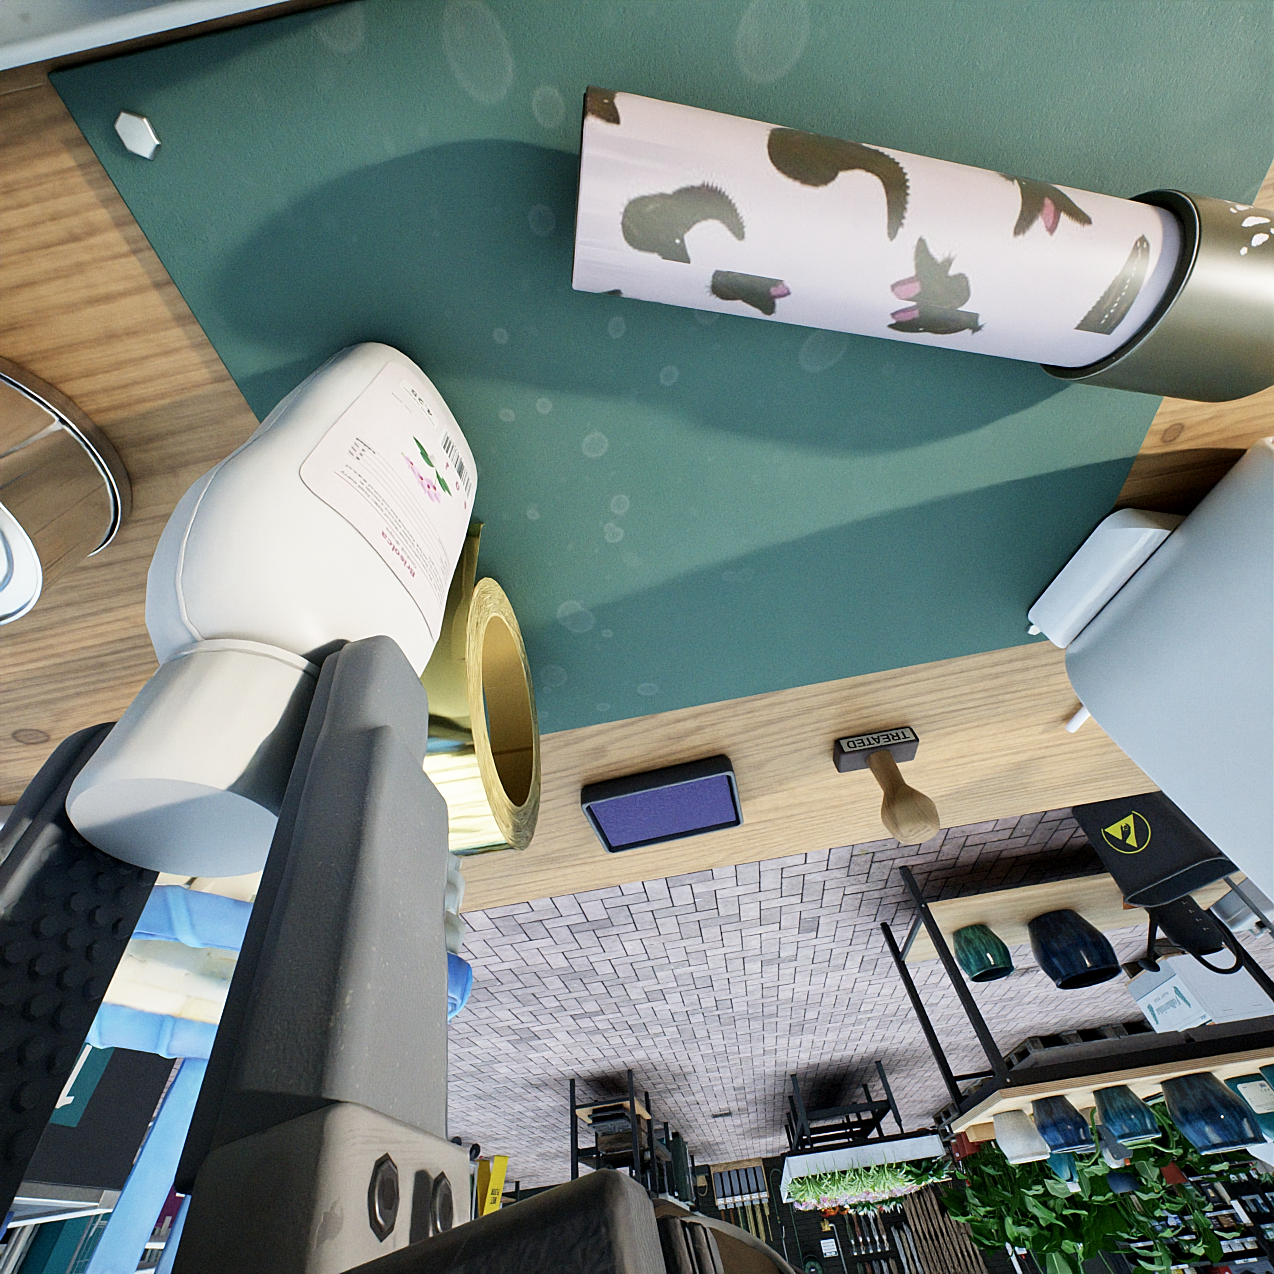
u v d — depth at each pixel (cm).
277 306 17.2
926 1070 602.4
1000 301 15.0
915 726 35.2
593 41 14.2
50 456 17.4
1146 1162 528.4
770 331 19.0
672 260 14.0
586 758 34.1
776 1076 547.7
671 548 24.4
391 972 5.7
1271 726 18.3
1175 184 17.4
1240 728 19.1
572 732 32.4
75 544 18.5
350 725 8.0
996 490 24.1
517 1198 861.4
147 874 8.9
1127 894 212.4
